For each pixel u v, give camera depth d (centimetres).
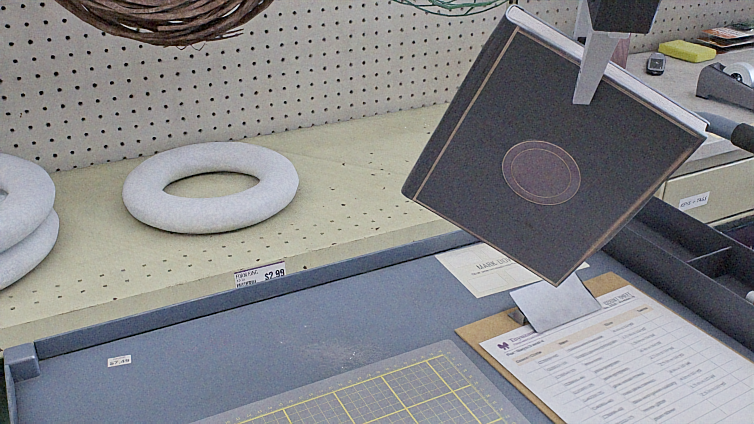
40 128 111.6
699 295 79.7
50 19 105.8
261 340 76.3
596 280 86.1
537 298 79.9
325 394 68.8
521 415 66.6
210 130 124.5
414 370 71.9
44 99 110.1
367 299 83.0
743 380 70.6
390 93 137.8
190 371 71.9
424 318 79.9
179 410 67.2
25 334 81.5
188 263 92.1
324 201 107.2
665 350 74.6
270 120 128.8
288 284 83.3
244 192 99.8
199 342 75.9
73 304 84.2
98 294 86.0
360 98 135.3
